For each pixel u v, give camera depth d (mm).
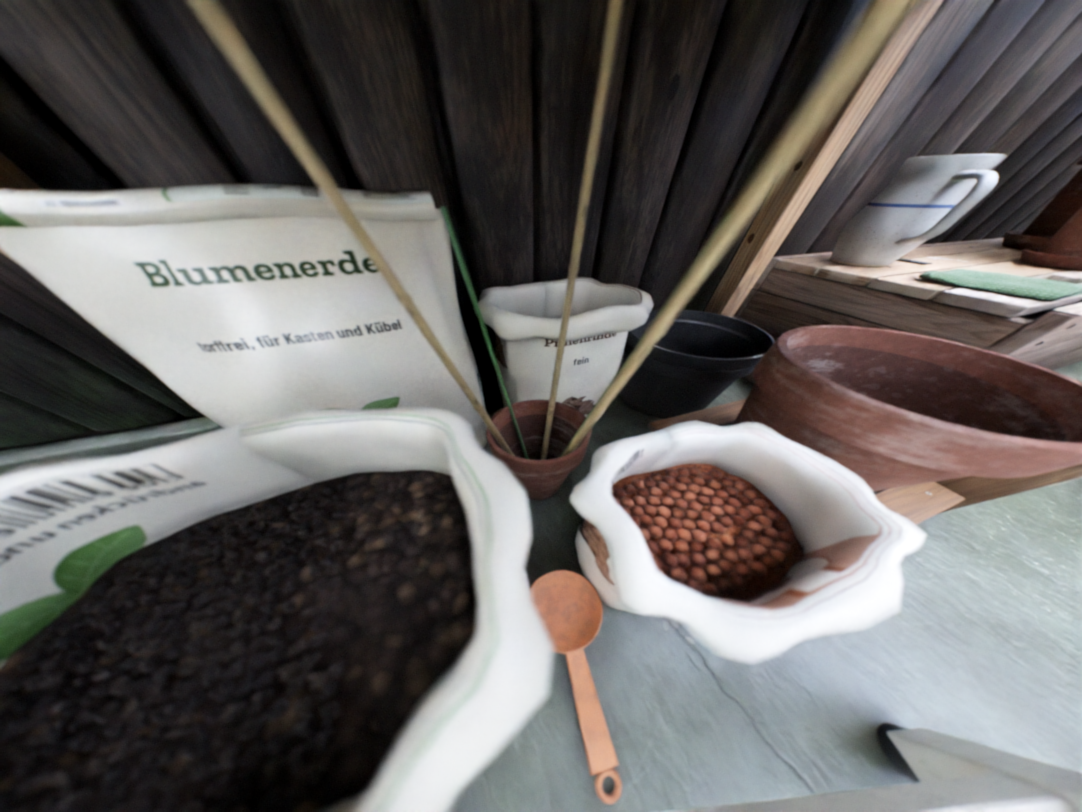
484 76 287
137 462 155
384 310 267
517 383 430
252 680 138
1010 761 189
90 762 118
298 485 229
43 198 183
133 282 213
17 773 116
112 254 205
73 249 200
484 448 524
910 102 446
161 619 157
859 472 283
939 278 400
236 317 233
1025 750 245
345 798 114
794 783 231
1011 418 277
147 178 270
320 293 247
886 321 442
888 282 425
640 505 269
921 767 219
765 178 84
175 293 219
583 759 240
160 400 442
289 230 229
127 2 215
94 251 202
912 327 420
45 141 240
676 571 220
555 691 272
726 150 415
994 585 346
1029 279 396
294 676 139
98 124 241
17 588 148
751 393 368
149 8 212
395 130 296
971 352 308
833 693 272
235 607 163
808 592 160
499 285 467
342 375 278
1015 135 566
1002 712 262
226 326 234
